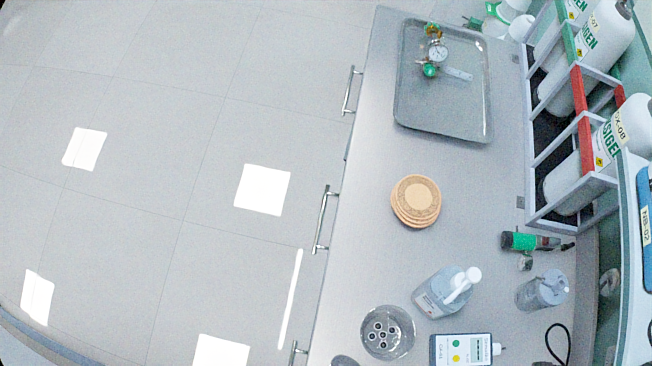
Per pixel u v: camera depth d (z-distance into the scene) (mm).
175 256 1670
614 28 731
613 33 741
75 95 1902
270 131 1945
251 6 2241
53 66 1957
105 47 2036
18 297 1469
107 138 1833
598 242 878
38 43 2012
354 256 886
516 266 918
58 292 1527
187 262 1668
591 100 1037
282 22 2215
